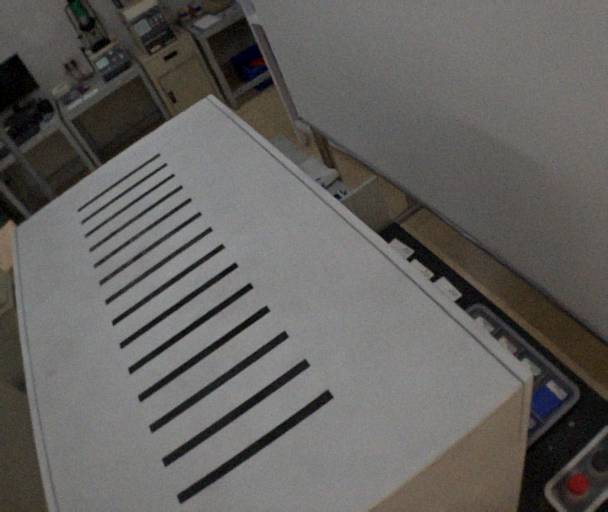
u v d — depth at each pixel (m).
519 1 0.572
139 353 0.522
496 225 0.972
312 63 1.283
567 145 0.658
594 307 0.819
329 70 1.220
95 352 0.545
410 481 0.354
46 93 3.469
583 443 0.804
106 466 0.440
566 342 1.733
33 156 3.660
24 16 3.103
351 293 0.482
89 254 0.674
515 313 1.888
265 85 3.739
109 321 0.570
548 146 0.697
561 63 0.576
